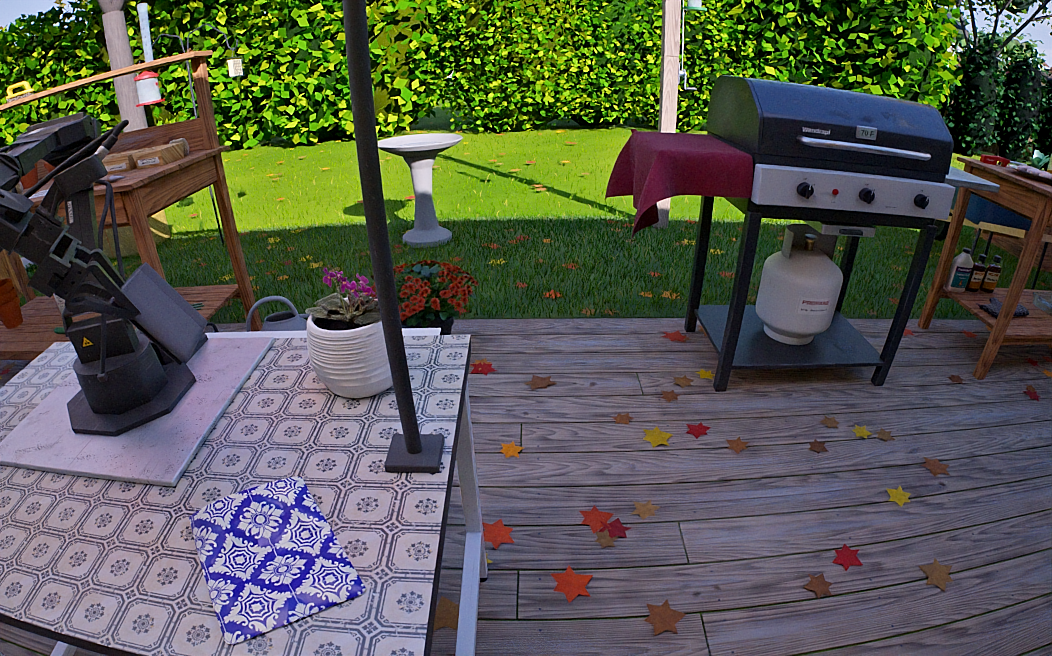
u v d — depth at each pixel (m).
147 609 0.410
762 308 1.911
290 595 0.433
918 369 1.931
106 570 0.443
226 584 0.441
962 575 1.064
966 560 1.102
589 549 1.286
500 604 1.147
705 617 1.084
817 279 1.719
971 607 0.975
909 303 1.642
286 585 0.442
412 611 0.435
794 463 1.515
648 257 3.012
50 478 0.555
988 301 1.987
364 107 0.402
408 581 0.464
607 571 1.222
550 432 1.700
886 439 1.567
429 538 0.511
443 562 1.258
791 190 1.413
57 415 0.660
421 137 3.182
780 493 1.411
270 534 0.498
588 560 1.255
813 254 1.765
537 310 2.446
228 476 0.582
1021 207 1.536
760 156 1.412
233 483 0.572
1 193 0.362
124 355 0.661
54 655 0.724
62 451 0.589
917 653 0.904
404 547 0.501
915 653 0.905
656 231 3.365
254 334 0.898
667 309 2.434
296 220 3.770
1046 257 2.919
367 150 0.421
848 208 1.431
